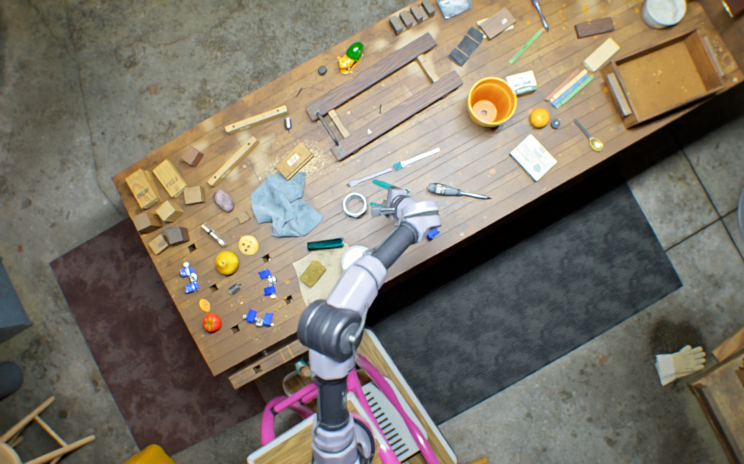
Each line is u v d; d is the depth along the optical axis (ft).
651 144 7.666
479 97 4.835
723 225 7.578
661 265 7.606
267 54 8.005
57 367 8.061
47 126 8.170
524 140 4.837
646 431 7.564
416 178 4.953
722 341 7.536
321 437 3.512
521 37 4.934
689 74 4.811
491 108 4.896
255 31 8.025
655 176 7.652
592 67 4.830
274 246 5.007
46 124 8.172
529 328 7.688
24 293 8.121
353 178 4.984
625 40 4.882
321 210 4.992
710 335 7.549
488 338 7.716
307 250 4.990
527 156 4.832
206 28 8.069
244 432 7.879
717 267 7.568
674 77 4.818
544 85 4.912
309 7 7.990
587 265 7.665
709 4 4.749
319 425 3.525
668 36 4.859
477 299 7.739
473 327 7.731
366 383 7.058
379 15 7.930
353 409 4.522
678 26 4.856
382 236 4.957
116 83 8.125
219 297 5.023
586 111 4.885
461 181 4.931
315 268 4.886
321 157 5.005
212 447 7.899
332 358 3.111
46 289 8.102
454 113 4.950
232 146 5.053
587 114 4.884
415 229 3.727
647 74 4.833
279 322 4.987
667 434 7.546
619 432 7.586
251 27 8.030
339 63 4.843
